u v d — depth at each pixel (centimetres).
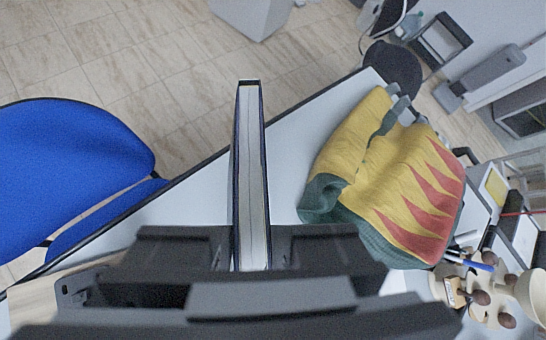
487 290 33.7
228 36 142.8
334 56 165.6
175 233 6.4
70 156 30.3
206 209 34.9
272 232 13.5
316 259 6.0
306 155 43.4
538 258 69.3
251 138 16.1
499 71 147.8
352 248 6.5
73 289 24.4
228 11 136.5
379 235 32.1
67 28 112.2
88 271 25.5
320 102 49.0
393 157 41.6
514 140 212.4
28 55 100.7
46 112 23.5
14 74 95.7
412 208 35.0
